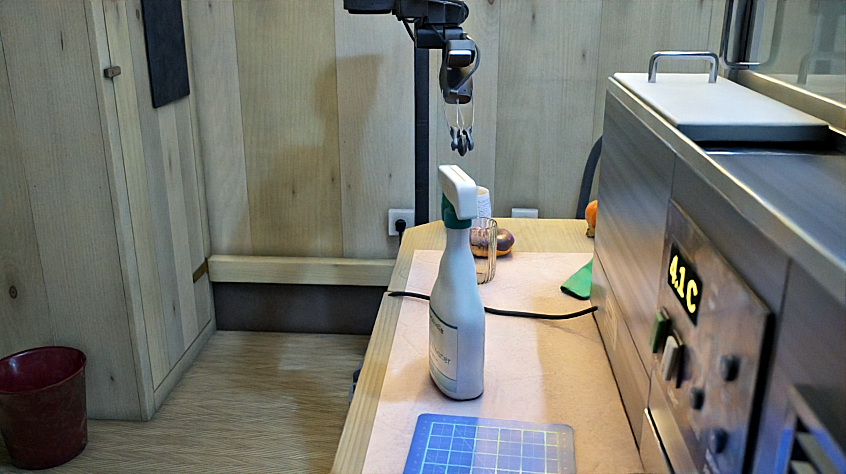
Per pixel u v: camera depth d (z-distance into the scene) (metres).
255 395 2.309
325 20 2.378
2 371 2.010
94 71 1.854
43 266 2.039
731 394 0.513
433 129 2.463
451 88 1.437
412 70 2.407
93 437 2.102
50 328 2.099
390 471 0.790
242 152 2.538
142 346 2.121
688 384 0.615
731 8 0.966
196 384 2.372
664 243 0.703
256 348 2.599
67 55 1.847
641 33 2.319
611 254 0.996
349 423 0.876
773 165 0.639
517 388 0.947
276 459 2.004
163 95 2.198
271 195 2.580
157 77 2.154
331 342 2.640
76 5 1.806
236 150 2.538
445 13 1.488
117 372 2.129
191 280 2.479
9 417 1.891
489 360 1.016
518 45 2.358
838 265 0.378
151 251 2.167
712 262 0.560
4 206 1.990
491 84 2.403
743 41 1.002
